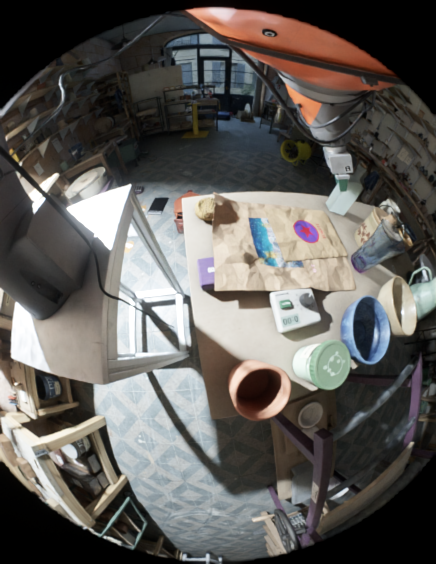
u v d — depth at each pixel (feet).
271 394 0.643
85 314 0.713
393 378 1.094
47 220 0.461
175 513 1.278
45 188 1.663
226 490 1.896
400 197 2.928
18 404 1.005
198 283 0.984
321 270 1.024
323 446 0.618
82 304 0.733
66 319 0.695
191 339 3.523
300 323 0.829
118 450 2.265
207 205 1.122
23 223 0.358
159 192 5.398
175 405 2.941
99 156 3.673
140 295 3.417
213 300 0.945
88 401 2.747
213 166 6.118
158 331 3.572
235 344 0.853
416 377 0.703
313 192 5.671
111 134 5.244
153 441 2.522
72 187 3.408
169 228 4.683
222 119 10.258
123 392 2.971
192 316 3.718
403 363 2.874
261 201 1.272
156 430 2.657
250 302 0.942
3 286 0.360
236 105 10.487
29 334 0.628
